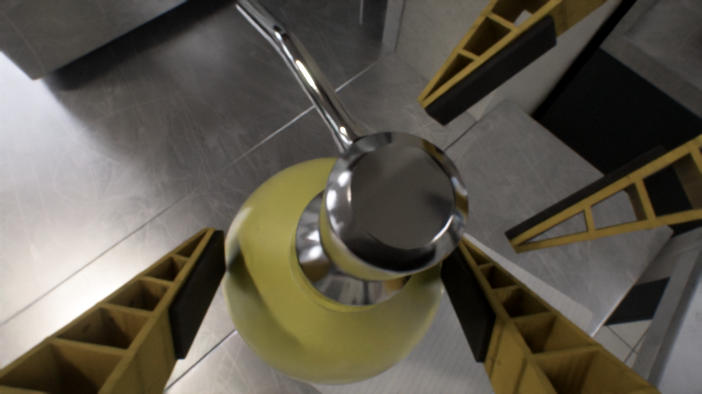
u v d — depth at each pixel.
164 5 0.507
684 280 0.407
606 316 0.404
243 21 0.544
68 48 0.462
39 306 0.382
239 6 0.063
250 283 0.098
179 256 0.089
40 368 0.062
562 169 0.472
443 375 0.373
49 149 0.451
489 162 0.471
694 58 0.627
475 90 0.092
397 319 0.097
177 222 0.423
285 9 0.557
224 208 0.432
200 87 0.496
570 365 0.069
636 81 0.667
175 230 0.419
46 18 0.424
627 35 0.640
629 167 0.072
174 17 0.541
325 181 0.104
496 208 0.447
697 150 0.067
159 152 0.456
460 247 0.101
